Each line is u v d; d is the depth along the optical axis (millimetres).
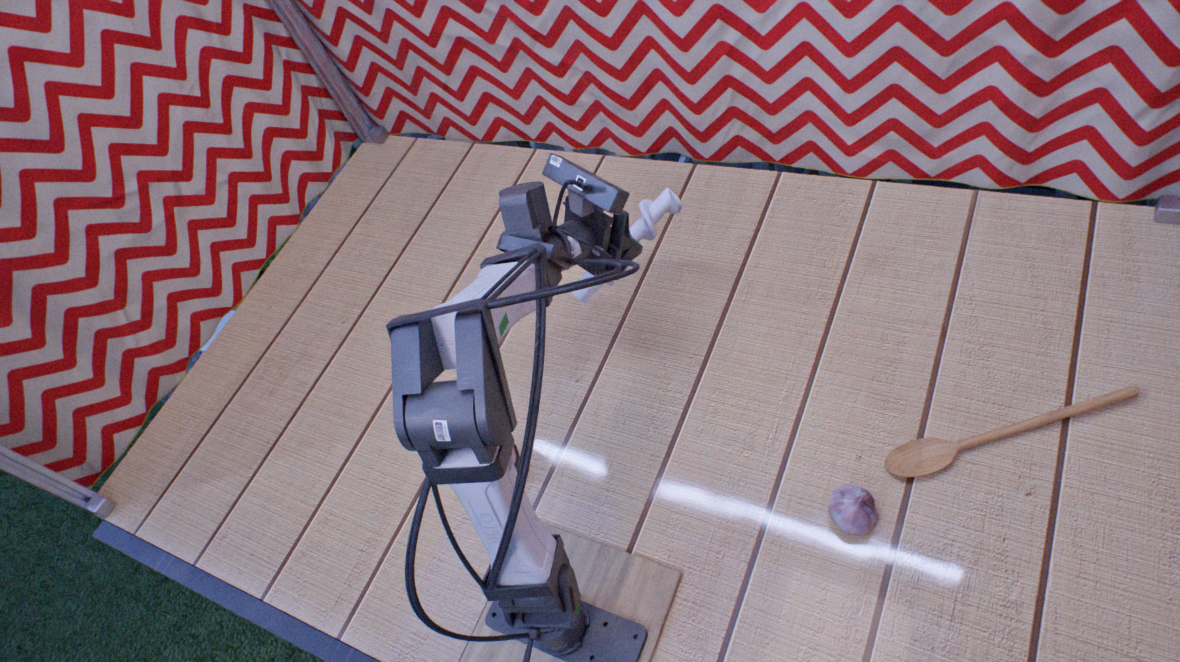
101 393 1271
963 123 1053
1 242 1091
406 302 1332
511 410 697
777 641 851
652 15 1122
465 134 1534
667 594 906
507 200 894
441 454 694
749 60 1117
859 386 998
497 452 691
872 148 1141
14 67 1066
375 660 976
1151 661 745
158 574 2215
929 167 1138
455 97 1449
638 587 920
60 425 1218
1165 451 849
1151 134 945
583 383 1126
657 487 998
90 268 1218
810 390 1015
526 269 827
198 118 1317
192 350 1408
